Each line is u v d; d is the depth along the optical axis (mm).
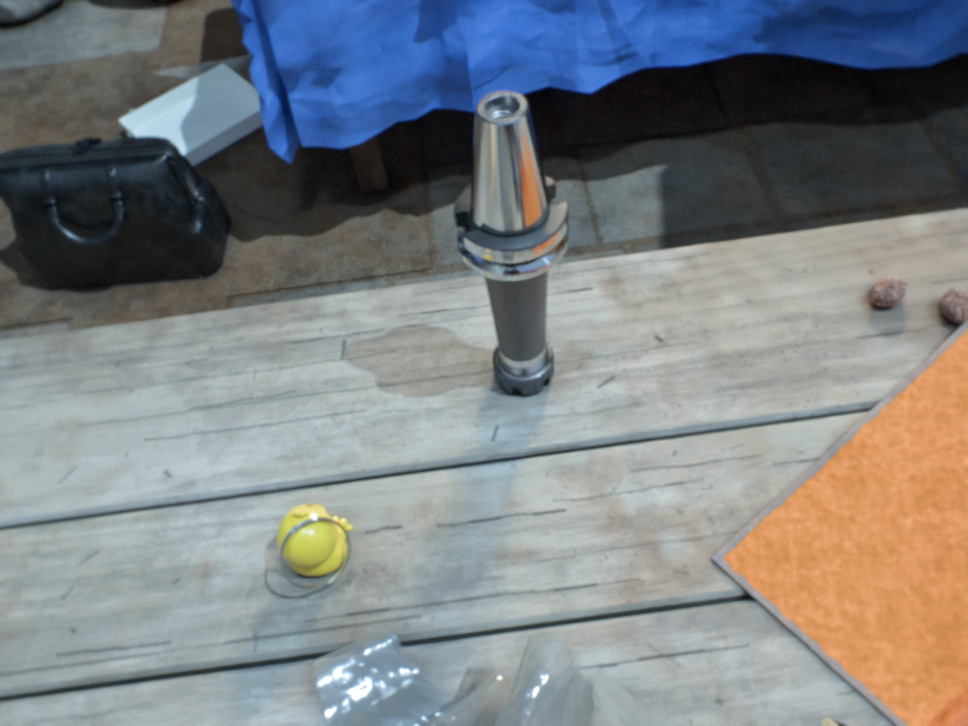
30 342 654
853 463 539
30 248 1668
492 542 531
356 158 1778
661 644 487
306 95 1516
